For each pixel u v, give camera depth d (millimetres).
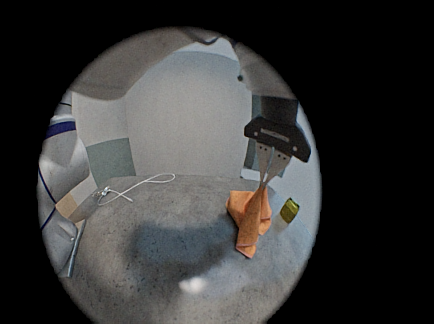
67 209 413
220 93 1074
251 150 3138
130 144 1956
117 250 132
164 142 1913
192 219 214
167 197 294
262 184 126
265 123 50
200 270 113
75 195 575
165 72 891
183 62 707
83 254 86
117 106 1084
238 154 1806
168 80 1027
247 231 127
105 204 259
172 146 1957
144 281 94
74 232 100
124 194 316
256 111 1941
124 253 131
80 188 673
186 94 1224
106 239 146
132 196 303
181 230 188
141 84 1038
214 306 57
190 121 1584
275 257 74
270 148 66
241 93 906
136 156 2154
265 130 57
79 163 119
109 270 91
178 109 1447
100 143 978
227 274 96
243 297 52
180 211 239
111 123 1108
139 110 1448
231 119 1372
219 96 1125
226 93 1034
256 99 1582
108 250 125
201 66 731
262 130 61
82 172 140
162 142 1916
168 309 60
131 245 149
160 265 123
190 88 1127
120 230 177
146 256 135
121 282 81
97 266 85
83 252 90
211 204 256
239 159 1872
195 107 1383
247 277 77
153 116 1555
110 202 270
